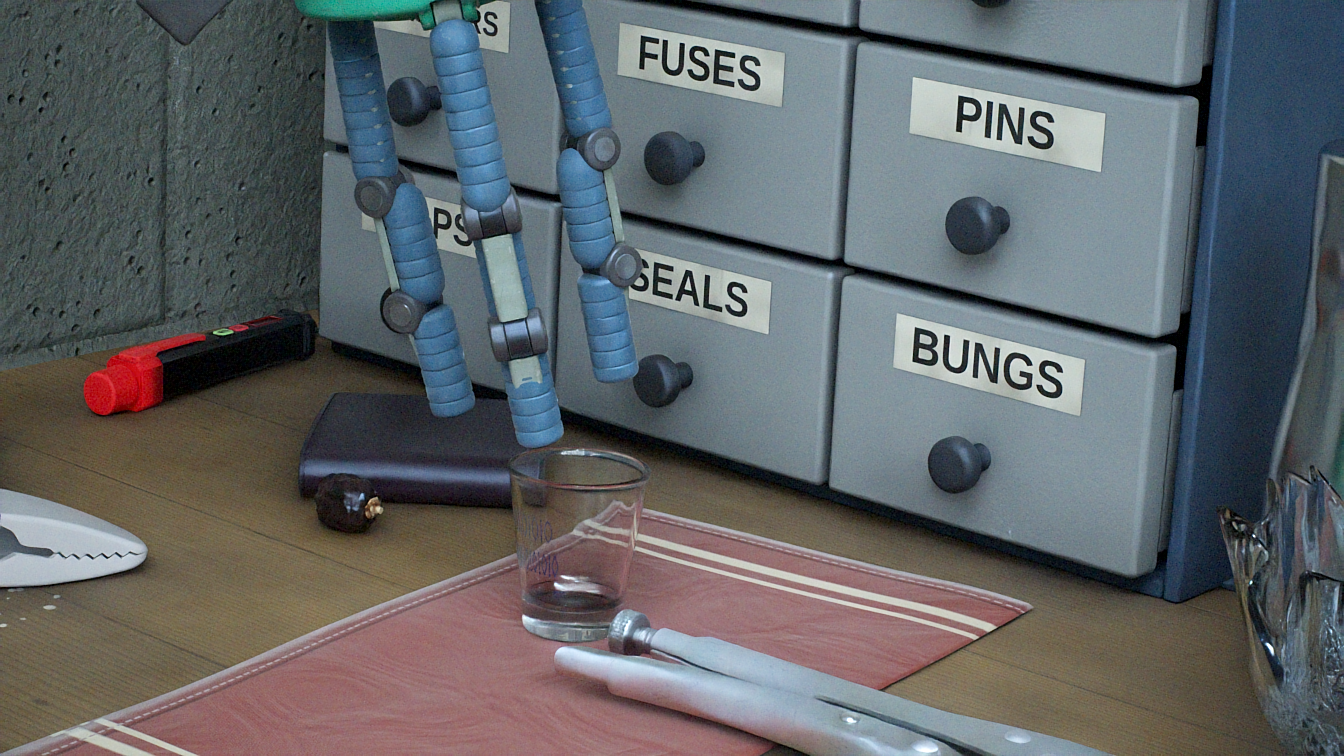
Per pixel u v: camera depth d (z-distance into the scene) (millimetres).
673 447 1331
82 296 1504
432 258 1053
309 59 1584
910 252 1205
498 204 986
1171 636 1135
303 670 1044
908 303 1210
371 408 1308
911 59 1189
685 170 1253
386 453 1239
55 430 1317
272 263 1595
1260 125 1141
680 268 1287
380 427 1275
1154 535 1164
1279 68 1143
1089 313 1153
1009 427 1186
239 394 1388
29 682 1027
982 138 1172
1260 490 1199
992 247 1178
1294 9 1143
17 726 989
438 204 1378
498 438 1270
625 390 1320
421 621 1098
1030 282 1169
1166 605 1169
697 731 1012
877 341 1223
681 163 1250
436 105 1364
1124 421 1150
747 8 1241
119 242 1515
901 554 1214
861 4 1201
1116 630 1138
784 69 1232
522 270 1003
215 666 1053
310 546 1185
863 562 1190
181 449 1300
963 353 1195
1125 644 1124
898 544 1226
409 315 1057
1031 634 1129
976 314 1188
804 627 1117
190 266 1553
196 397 1380
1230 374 1162
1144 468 1149
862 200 1217
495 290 999
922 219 1198
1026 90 1155
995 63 1172
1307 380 1055
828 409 1251
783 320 1254
